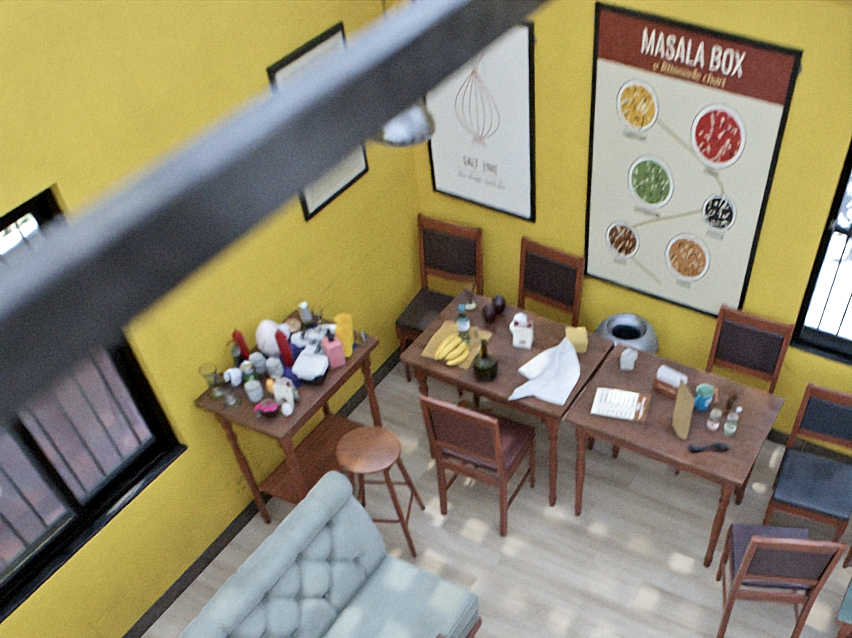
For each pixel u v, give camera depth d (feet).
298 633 11.811
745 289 14.369
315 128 2.564
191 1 10.161
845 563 14.892
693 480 16.089
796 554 11.828
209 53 10.666
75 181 9.696
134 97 9.964
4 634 11.220
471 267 16.088
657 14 11.791
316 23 12.090
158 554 13.327
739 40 11.516
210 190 2.268
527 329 14.040
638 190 13.884
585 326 16.686
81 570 12.010
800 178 12.622
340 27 12.446
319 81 2.571
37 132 9.092
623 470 16.175
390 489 13.623
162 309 11.540
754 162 12.684
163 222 2.161
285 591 11.372
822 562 11.973
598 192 14.243
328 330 13.404
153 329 11.531
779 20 11.188
